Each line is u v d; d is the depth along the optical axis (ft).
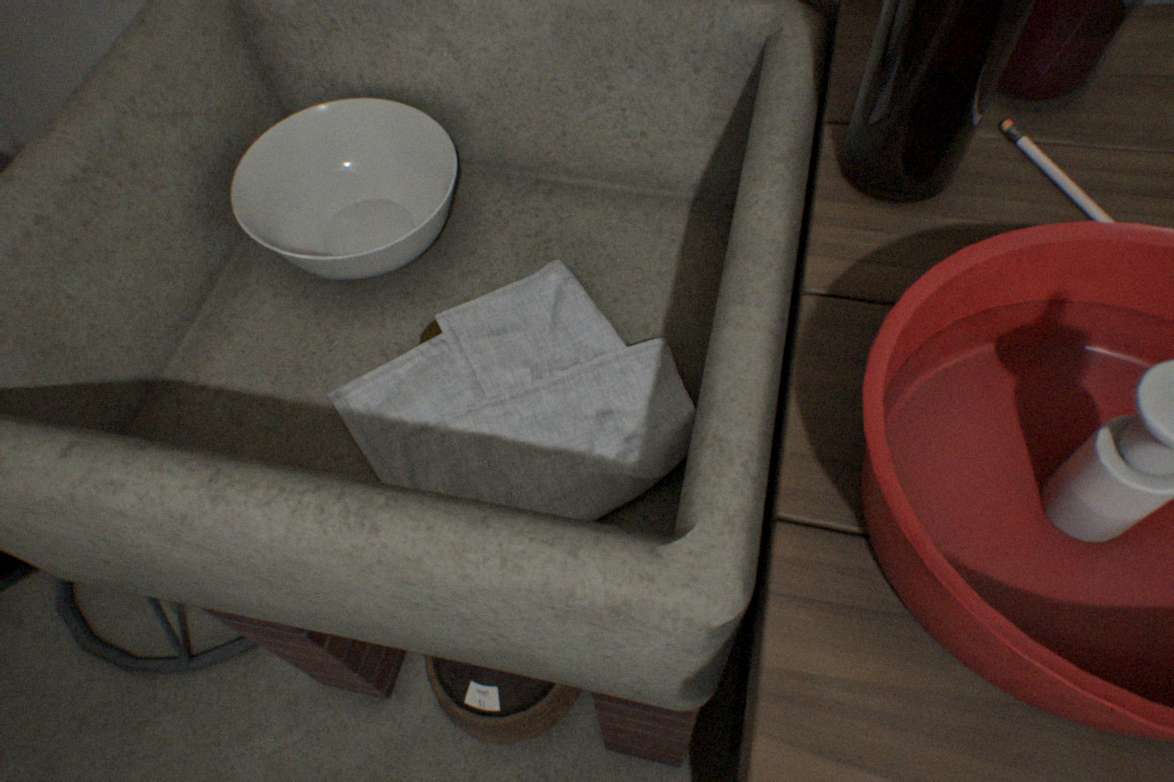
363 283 2.489
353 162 2.633
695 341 2.321
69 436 1.526
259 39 2.482
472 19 2.251
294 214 2.546
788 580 1.311
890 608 1.281
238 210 2.309
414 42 2.360
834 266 1.644
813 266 1.647
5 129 3.438
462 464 2.139
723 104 2.302
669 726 2.900
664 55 2.211
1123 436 1.125
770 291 1.619
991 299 1.368
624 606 1.336
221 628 4.194
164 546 1.632
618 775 3.750
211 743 3.910
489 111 2.512
